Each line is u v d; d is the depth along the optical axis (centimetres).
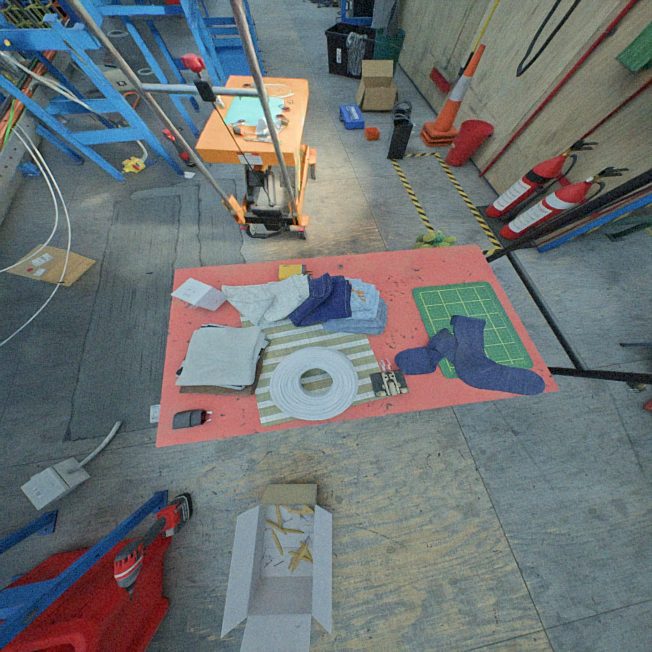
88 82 182.9
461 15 136.6
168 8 92.6
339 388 29.3
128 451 80.7
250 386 32.6
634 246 127.5
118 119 159.5
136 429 83.3
